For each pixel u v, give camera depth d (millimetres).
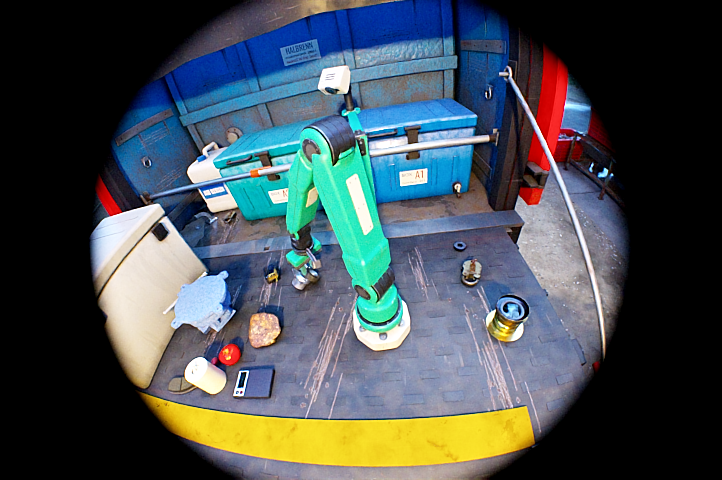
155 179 1257
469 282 767
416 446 475
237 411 590
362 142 570
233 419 569
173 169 1397
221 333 796
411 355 642
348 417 550
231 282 985
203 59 1214
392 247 981
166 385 662
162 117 1295
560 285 1475
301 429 537
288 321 793
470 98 1187
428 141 1024
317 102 1409
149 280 751
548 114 755
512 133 809
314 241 774
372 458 470
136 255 710
